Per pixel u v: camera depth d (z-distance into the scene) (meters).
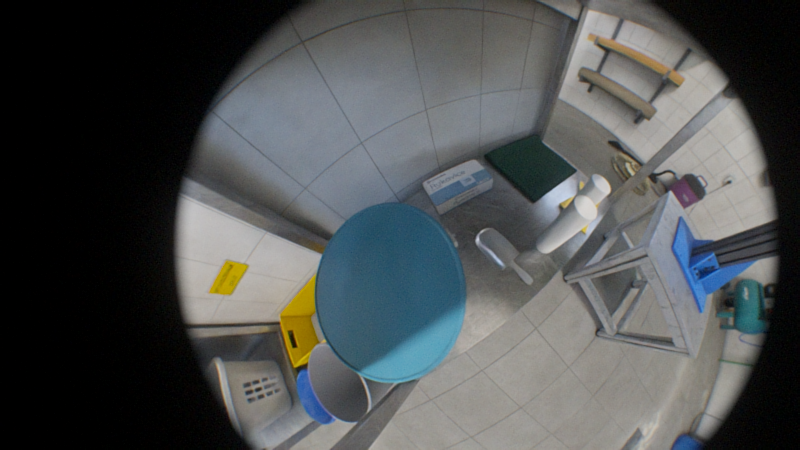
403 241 0.218
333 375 0.321
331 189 0.311
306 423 0.218
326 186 0.292
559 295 0.652
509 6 0.124
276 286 0.307
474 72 0.281
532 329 0.606
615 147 1.112
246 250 0.167
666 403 0.338
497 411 0.471
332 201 0.339
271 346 0.318
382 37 0.112
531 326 0.610
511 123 0.563
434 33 0.147
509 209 0.535
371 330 0.175
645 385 0.429
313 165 0.225
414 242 0.218
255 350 0.299
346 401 0.277
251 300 0.225
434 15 0.112
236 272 0.154
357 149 0.289
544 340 0.587
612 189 0.882
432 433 0.414
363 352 0.162
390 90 0.220
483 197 0.549
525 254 0.485
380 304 0.188
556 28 0.193
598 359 0.533
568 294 0.652
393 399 0.228
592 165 0.952
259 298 0.254
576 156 0.972
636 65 0.492
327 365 0.318
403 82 0.220
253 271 0.206
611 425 0.370
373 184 0.416
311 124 0.160
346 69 0.126
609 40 0.411
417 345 0.173
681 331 0.172
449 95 0.319
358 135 0.261
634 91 0.688
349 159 0.293
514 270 0.469
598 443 0.334
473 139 0.537
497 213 0.529
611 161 0.991
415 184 0.552
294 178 0.204
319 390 0.237
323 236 0.389
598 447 0.322
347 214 0.418
